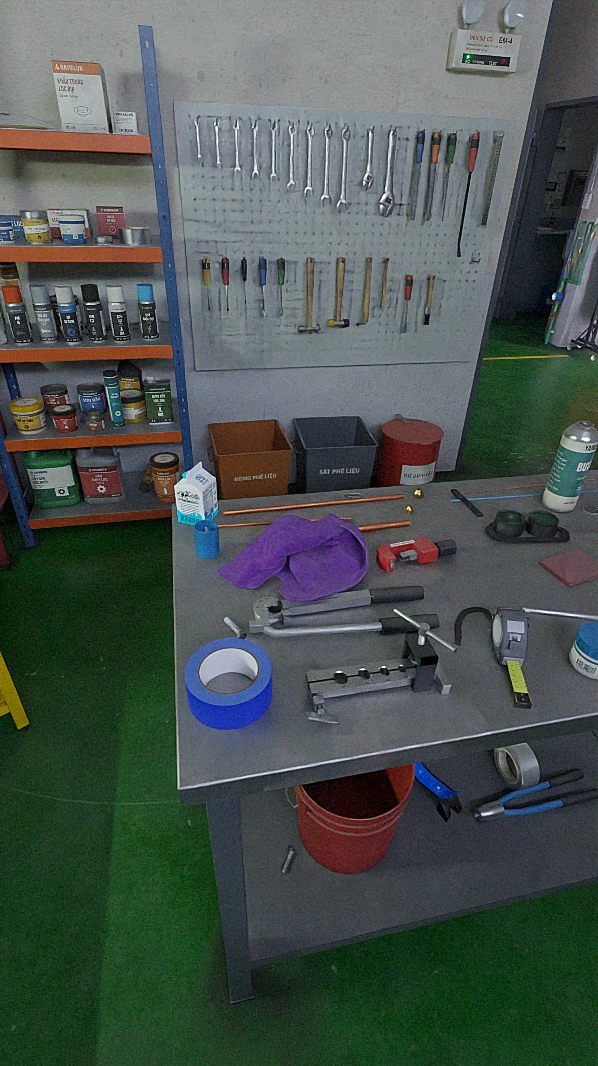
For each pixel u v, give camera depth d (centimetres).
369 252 239.9
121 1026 109.2
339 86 207.4
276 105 206.6
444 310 261.7
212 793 63.9
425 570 97.8
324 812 104.1
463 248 247.4
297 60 200.5
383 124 214.5
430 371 281.4
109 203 212.6
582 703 74.0
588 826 128.0
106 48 187.8
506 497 120.9
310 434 281.1
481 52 205.2
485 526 110.7
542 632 85.3
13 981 114.7
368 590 89.5
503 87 218.8
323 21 195.9
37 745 161.2
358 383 276.7
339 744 67.6
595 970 119.4
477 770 139.2
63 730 165.7
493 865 120.1
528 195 589.0
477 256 250.7
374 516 112.7
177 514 111.0
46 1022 109.4
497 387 448.8
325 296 246.3
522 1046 108.5
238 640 75.3
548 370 493.1
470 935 124.1
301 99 207.2
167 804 147.5
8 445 217.3
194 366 254.5
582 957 121.3
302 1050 107.1
